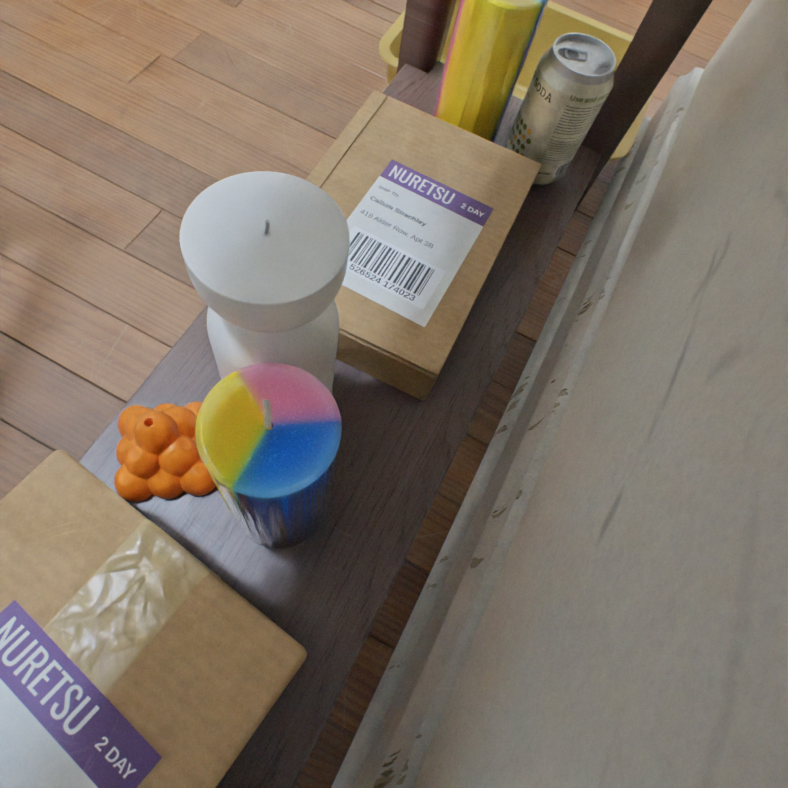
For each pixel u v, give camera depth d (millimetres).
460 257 454
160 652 259
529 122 505
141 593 268
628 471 324
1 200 720
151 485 381
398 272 440
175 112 820
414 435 438
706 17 1091
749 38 614
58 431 606
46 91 807
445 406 452
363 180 476
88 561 271
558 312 733
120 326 667
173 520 390
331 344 317
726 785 151
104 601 265
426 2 557
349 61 914
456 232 464
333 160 479
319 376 332
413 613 567
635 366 410
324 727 522
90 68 836
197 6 923
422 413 447
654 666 208
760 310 270
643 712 200
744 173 397
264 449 264
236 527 393
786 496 187
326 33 935
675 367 336
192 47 881
